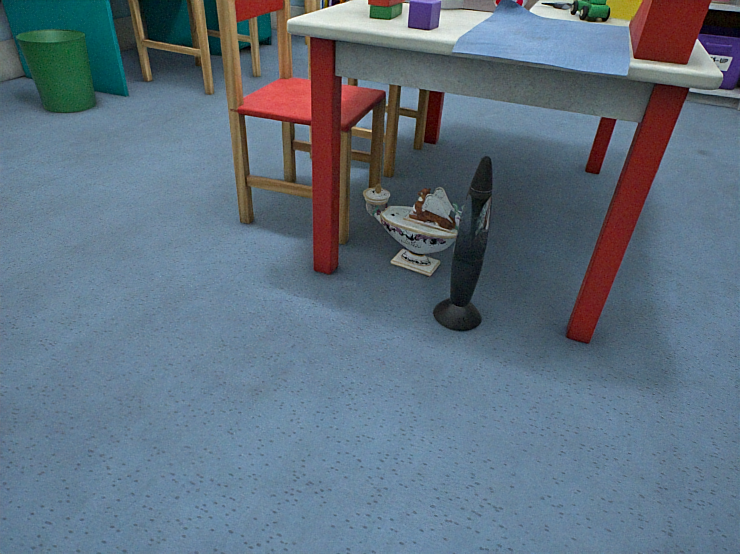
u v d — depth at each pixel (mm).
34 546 661
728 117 2306
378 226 1367
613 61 731
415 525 707
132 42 2812
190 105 2090
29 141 1715
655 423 872
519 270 1229
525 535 703
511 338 1030
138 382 891
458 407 880
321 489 744
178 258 1202
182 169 1596
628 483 776
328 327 1031
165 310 1049
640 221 1461
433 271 1201
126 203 1404
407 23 891
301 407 864
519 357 987
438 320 1057
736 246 1371
